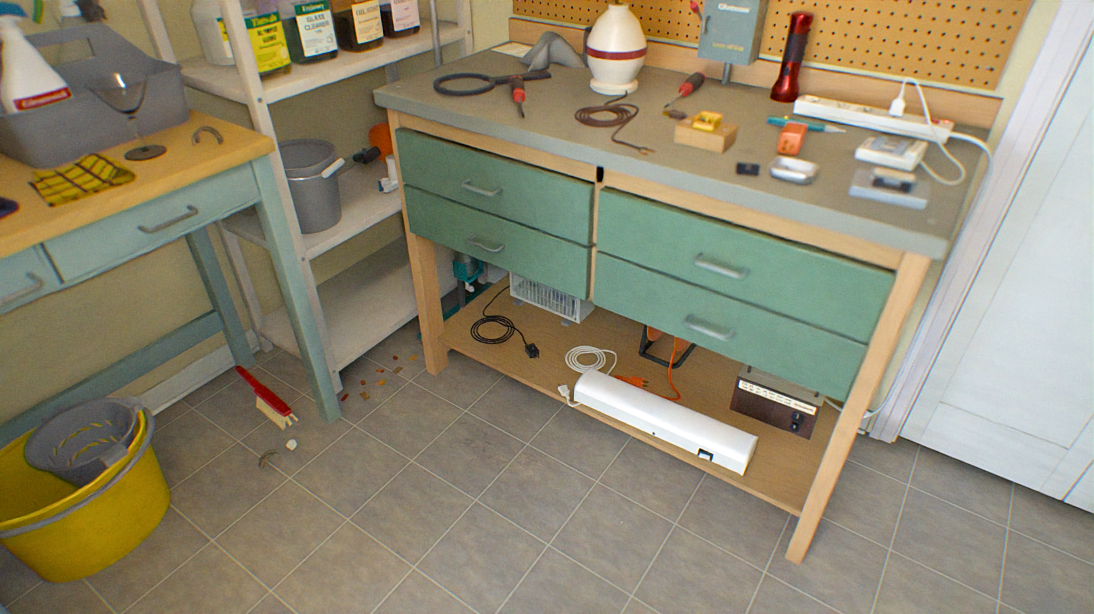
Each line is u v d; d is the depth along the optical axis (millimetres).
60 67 1294
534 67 1597
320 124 2049
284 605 1428
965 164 1155
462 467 1735
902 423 1757
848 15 1326
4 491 1450
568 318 2010
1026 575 1480
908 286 1029
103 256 1186
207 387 1987
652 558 1517
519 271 1521
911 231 965
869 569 1493
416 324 2238
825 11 1346
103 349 1722
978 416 1642
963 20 1221
